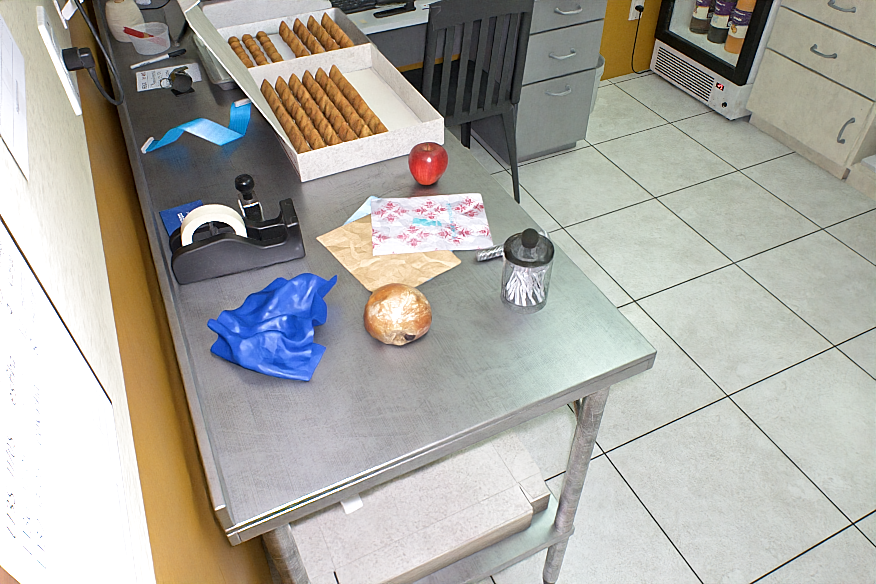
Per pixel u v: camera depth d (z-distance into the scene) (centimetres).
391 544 127.2
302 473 81.5
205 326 99.7
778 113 289.7
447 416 87.4
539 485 135.9
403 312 94.1
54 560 27.7
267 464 82.4
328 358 94.9
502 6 204.2
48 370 35.8
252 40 168.4
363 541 127.7
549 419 191.7
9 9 63.1
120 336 64.0
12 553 24.0
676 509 170.9
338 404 89.0
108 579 33.9
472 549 131.0
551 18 243.4
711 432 187.8
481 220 117.4
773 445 184.4
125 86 157.1
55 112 70.0
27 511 26.6
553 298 103.2
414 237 113.9
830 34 256.7
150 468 56.9
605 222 258.2
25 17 71.1
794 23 269.3
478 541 129.7
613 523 168.3
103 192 87.6
